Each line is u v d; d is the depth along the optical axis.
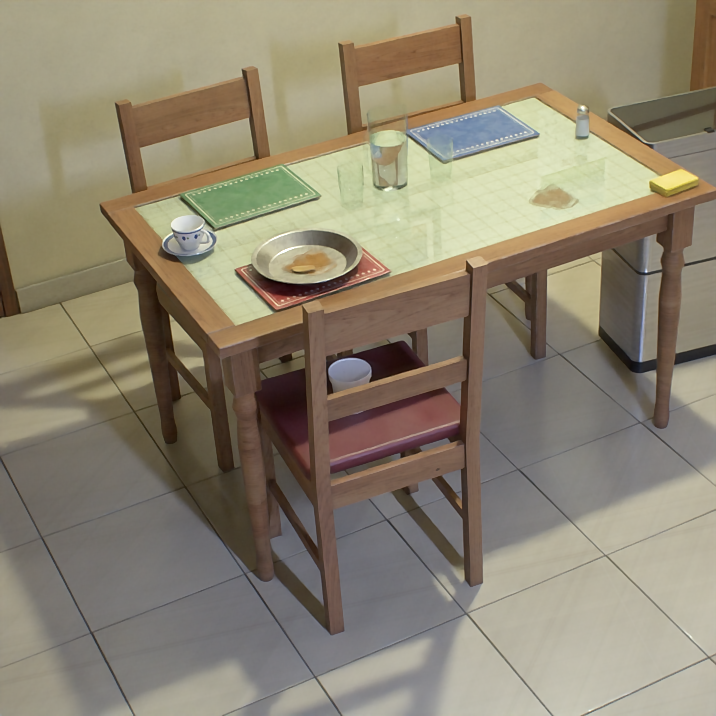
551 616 3.500
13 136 4.484
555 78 5.355
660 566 3.624
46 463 4.106
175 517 3.880
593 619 3.484
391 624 3.507
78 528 3.864
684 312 4.245
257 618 3.549
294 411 3.449
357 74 4.157
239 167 3.900
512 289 4.423
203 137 4.792
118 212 3.724
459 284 3.074
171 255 3.526
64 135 4.561
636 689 3.296
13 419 4.291
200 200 3.744
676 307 3.855
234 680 3.384
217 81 4.719
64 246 4.746
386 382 3.157
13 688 3.401
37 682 3.412
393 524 3.809
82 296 4.851
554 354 4.420
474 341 3.180
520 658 3.392
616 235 3.653
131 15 4.475
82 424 4.252
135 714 3.314
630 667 3.351
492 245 3.483
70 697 3.368
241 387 3.302
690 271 4.172
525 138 3.947
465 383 3.267
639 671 3.339
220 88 3.965
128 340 4.612
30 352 4.586
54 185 4.626
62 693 3.379
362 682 3.356
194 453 4.107
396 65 4.196
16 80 4.404
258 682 3.375
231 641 3.489
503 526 3.779
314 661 3.419
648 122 4.013
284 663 3.420
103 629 3.545
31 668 3.451
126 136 3.876
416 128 4.029
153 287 3.862
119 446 4.153
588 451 4.019
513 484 3.919
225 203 3.723
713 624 3.450
